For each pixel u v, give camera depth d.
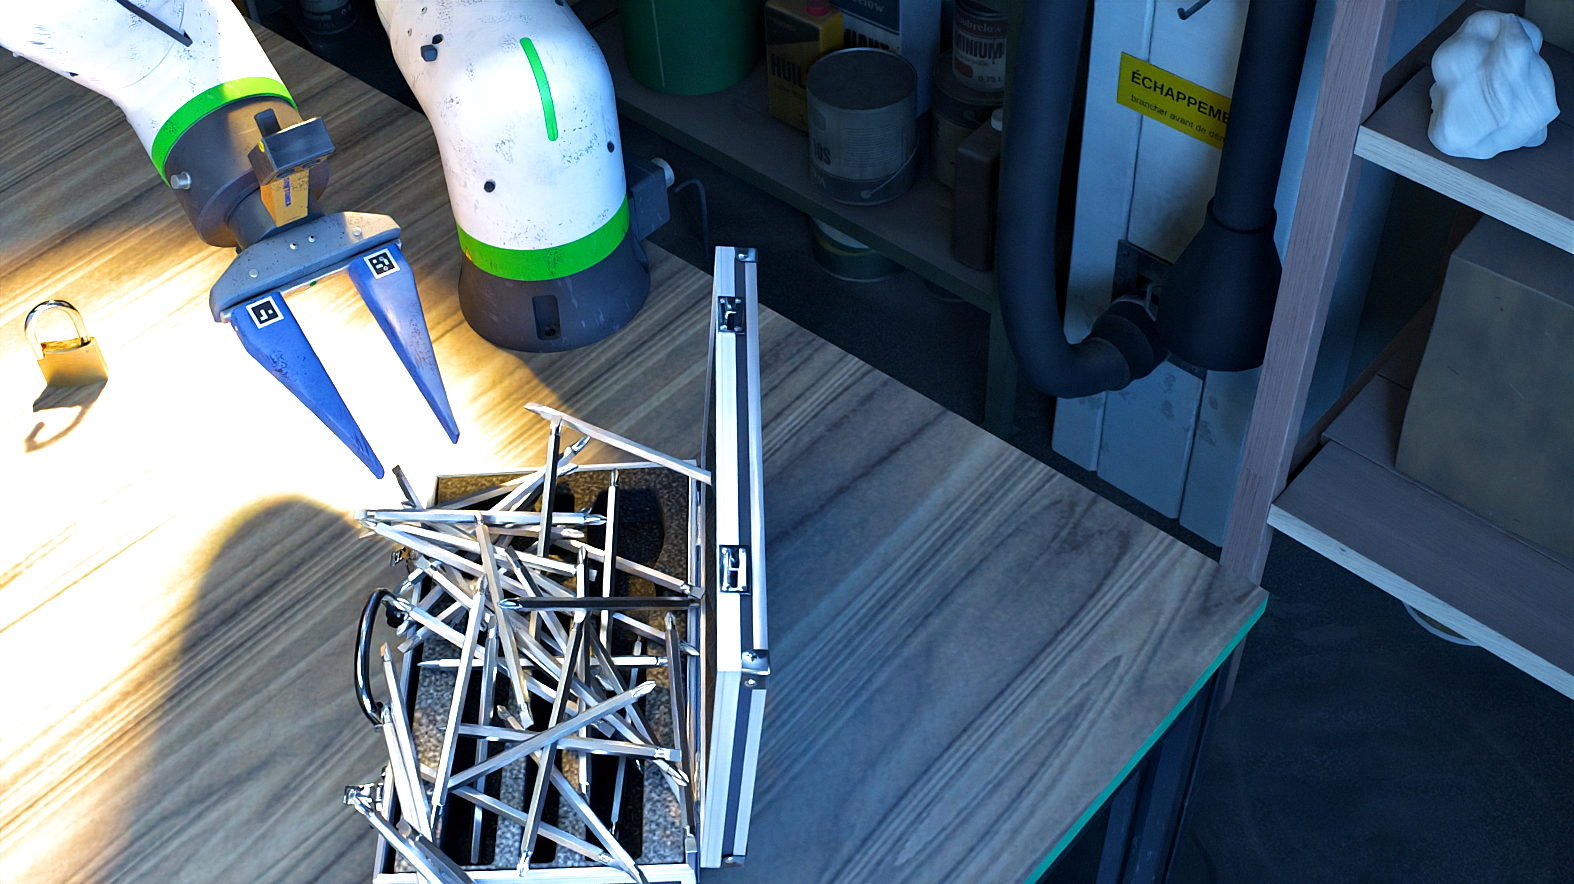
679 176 2.958
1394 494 1.855
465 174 1.244
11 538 1.229
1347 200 1.567
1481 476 1.793
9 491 1.262
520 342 1.336
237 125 1.106
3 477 1.272
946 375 2.589
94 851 1.042
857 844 1.027
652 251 1.421
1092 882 1.989
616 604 1.043
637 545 1.182
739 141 2.568
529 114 1.193
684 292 1.383
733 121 2.604
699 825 1.041
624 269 1.343
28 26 1.006
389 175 1.511
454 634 1.055
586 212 1.273
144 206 1.498
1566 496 1.730
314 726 1.103
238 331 1.098
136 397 1.327
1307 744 2.105
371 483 1.252
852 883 1.009
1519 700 2.133
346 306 1.390
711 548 1.116
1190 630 1.127
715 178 2.949
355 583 1.186
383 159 1.528
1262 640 2.220
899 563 1.178
